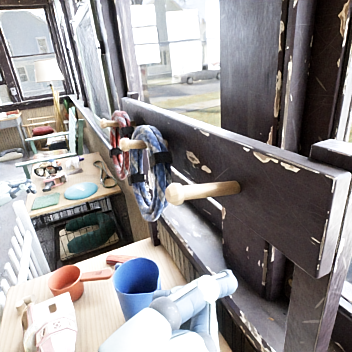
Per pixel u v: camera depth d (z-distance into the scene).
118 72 1.231
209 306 0.153
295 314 0.260
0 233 2.474
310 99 0.345
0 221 2.680
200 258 0.622
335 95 0.314
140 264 0.580
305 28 0.307
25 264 1.124
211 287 0.145
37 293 0.704
